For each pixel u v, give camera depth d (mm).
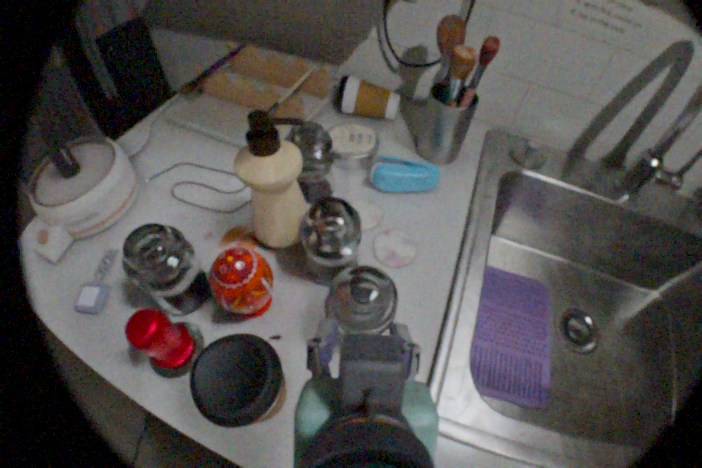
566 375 482
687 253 509
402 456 82
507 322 531
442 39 412
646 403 453
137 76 696
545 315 544
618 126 520
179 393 278
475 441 276
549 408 448
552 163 548
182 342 280
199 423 265
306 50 633
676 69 418
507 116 587
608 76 471
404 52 568
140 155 469
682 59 403
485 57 409
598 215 530
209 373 205
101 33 579
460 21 405
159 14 689
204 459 881
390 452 82
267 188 302
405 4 507
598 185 524
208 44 711
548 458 268
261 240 377
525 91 541
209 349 213
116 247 366
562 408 449
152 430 905
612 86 479
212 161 475
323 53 625
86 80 997
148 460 840
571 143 578
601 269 608
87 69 948
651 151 463
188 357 289
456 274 389
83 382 945
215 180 451
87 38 833
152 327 237
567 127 559
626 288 596
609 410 447
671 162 523
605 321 547
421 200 465
